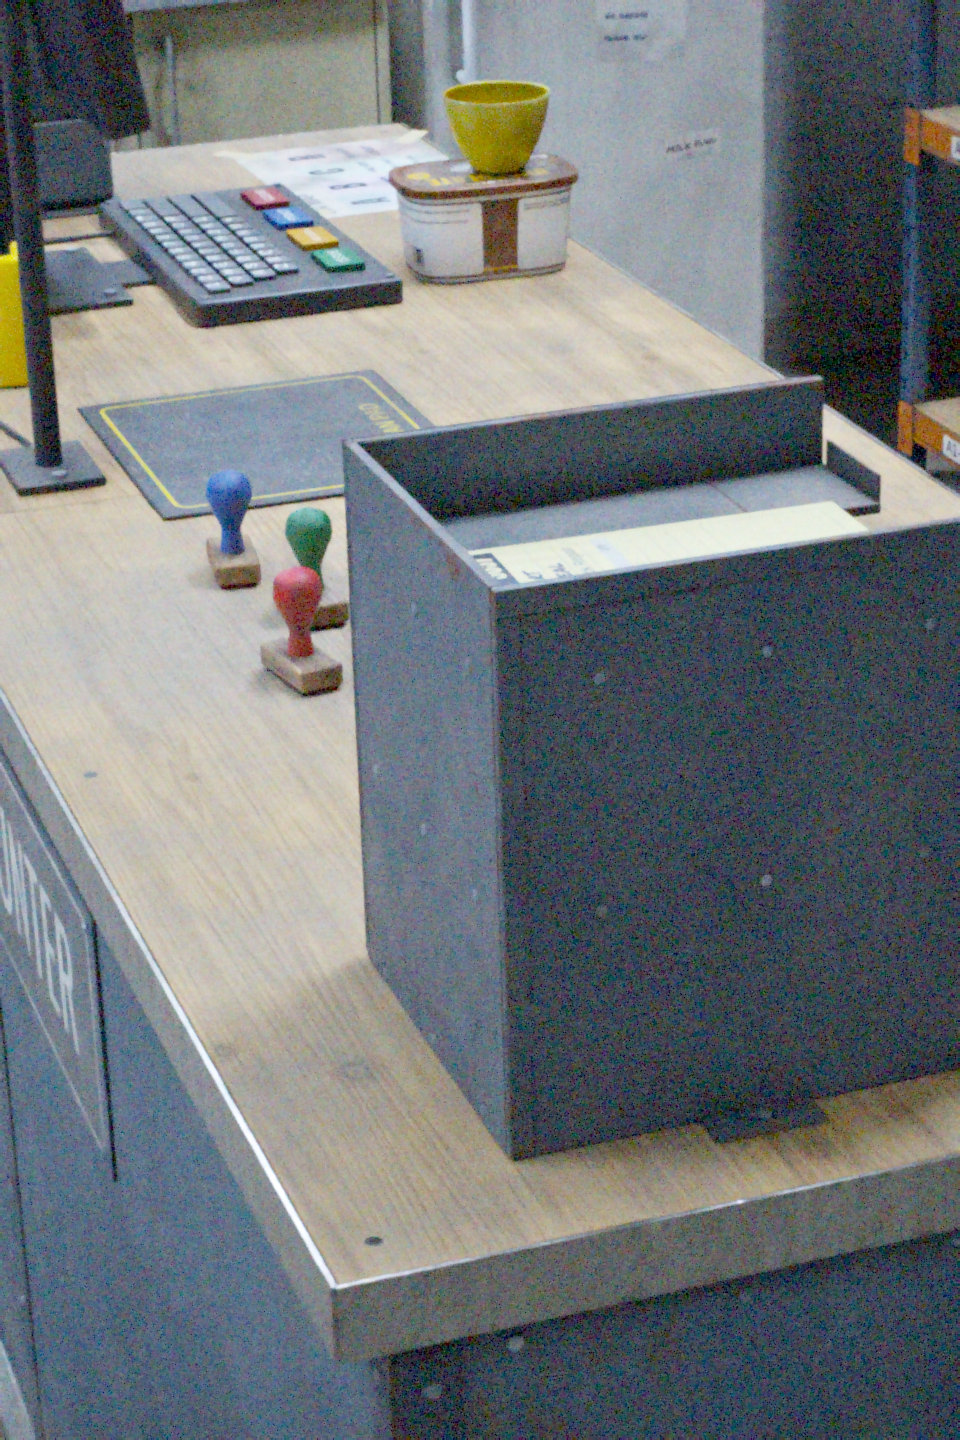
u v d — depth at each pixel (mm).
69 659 2223
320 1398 1720
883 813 1596
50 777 2042
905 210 5205
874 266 6016
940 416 5239
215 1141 1706
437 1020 1686
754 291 5244
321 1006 1755
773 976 1610
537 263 3072
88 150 3327
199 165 3520
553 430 1719
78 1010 2251
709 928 1588
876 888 1611
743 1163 1593
